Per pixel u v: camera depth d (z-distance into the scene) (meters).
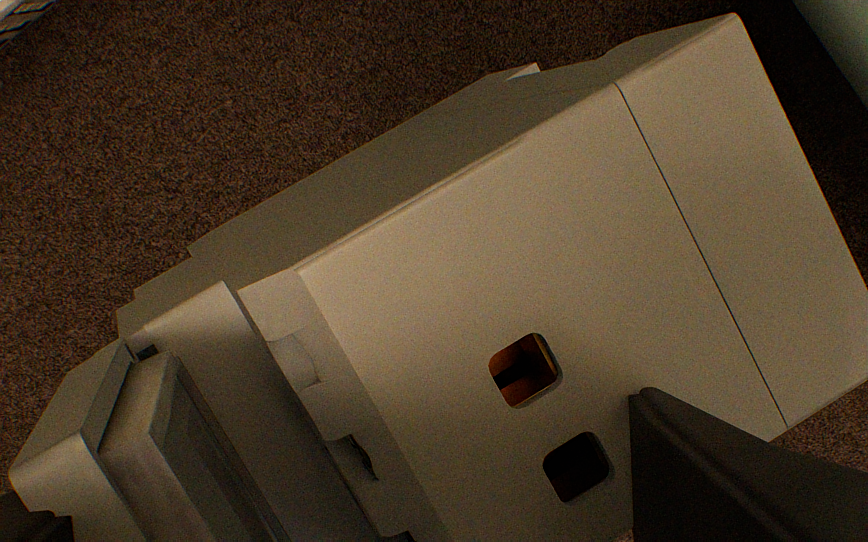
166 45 1.066
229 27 1.064
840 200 1.094
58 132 1.079
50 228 1.094
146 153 1.083
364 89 1.074
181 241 1.097
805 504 0.088
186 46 1.067
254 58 1.069
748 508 0.090
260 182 1.088
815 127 1.082
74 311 1.108
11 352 1.114
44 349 1.114
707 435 0.109
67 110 1.076
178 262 1.100
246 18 1.063
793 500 0.090
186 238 1.097
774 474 0.096
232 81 1.072
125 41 1.066
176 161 1.084
